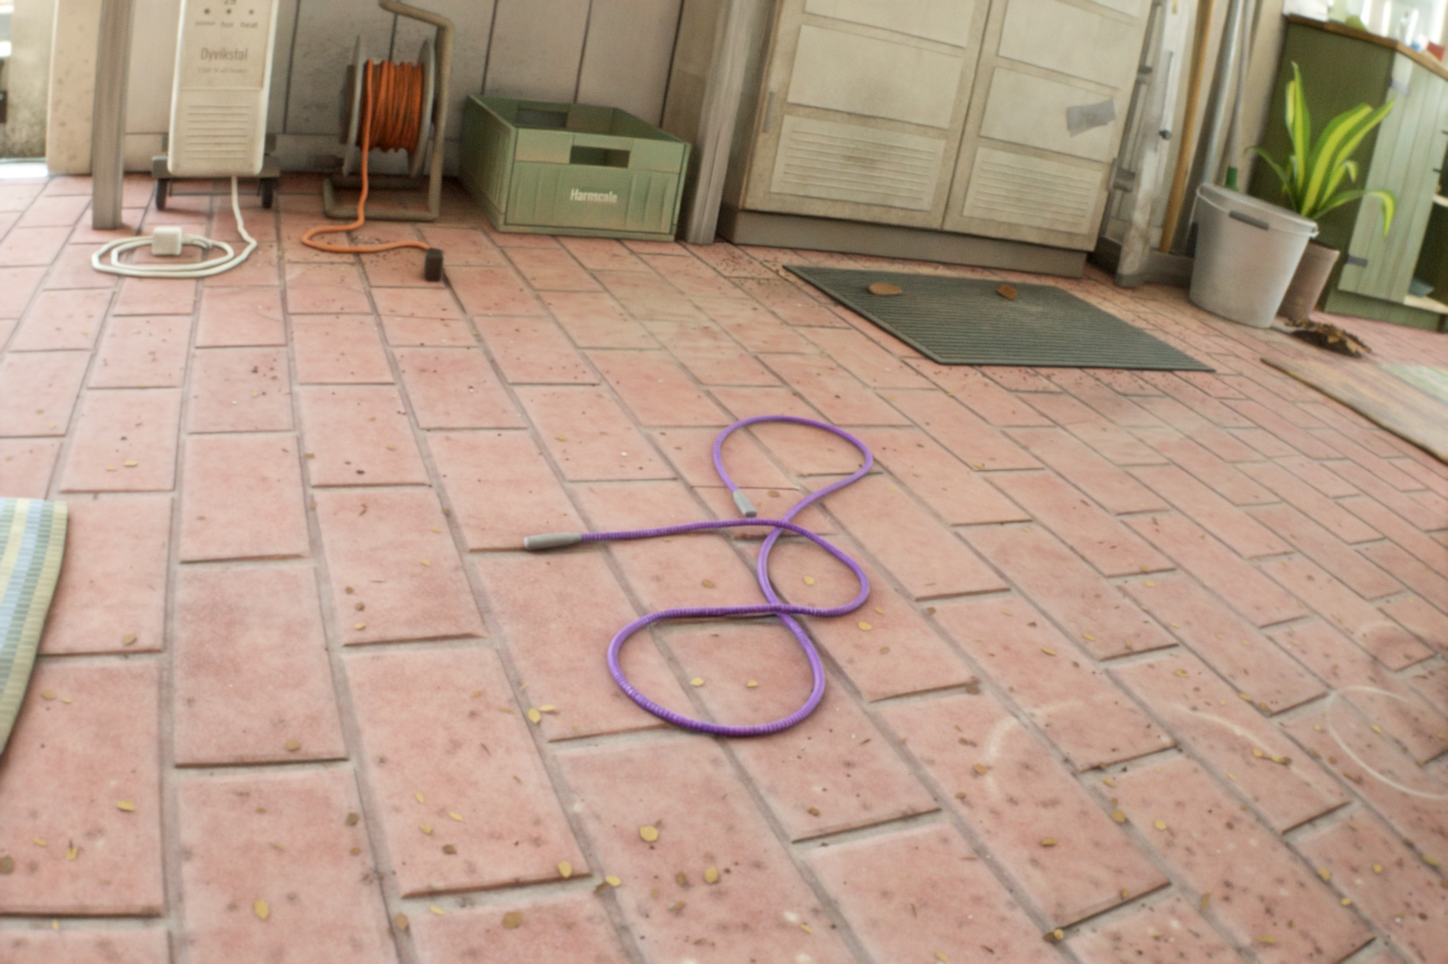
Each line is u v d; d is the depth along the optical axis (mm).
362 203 1555
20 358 933
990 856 571
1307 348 2061
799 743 641
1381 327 2640
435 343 1149
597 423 1026
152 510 737
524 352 1166
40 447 783
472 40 1868
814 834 568
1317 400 1665
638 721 635
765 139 1714
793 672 709
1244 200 2221
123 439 824
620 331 1282
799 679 703
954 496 1012
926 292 1720
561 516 847
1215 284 2118
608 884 508
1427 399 1894
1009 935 511
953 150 1857
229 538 726
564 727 618
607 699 649
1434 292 2923
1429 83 2341
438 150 1593
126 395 903
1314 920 532
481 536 797
